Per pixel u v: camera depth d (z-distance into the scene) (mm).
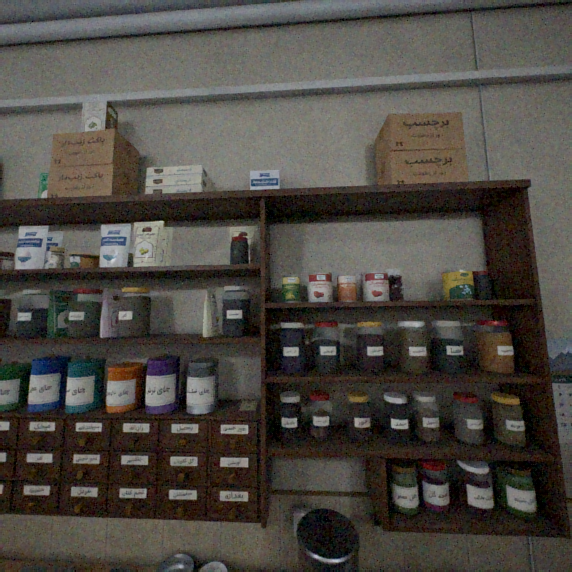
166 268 967
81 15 1284
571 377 1029
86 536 1070
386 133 1019
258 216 1155
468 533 811
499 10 1227
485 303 885
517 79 1162
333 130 1208
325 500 1032
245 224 1182
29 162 1284
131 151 1159
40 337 1036
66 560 1064
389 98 1210
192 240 1188
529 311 900
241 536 1036
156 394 949
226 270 973
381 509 844
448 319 1083
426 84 1182
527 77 1153
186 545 1044
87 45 1341
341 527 788
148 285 1176
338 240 1148
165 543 1049
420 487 922
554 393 1025
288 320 1121
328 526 750
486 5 1205
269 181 1087
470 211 1128
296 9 1220
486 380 858
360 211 1110
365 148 1189
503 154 1148
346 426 1044
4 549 1083
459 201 1019
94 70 1322
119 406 961
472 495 872
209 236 1185
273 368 1033
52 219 1162
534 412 888
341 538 750
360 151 1189
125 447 919
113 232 1056
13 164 1288
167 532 1053
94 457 914
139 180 1238
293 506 1037
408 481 882
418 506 876
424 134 986
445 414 1042
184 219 1181
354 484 1033
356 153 1189
